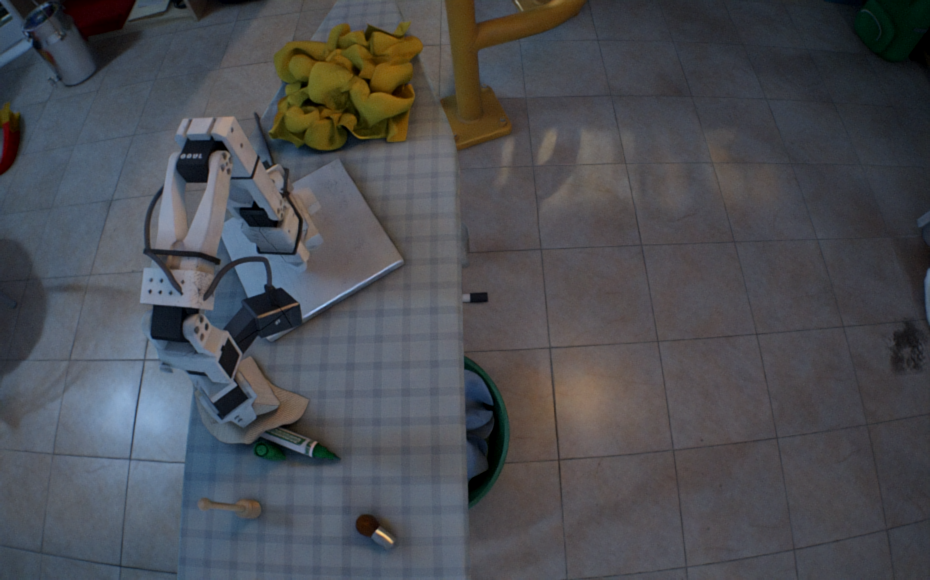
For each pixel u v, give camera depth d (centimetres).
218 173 39.9
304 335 61.6
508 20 149.2
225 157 40.9
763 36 204.1
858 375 144.1
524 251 162.5
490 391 134.0
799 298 154.8
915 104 190.3
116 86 199.9
